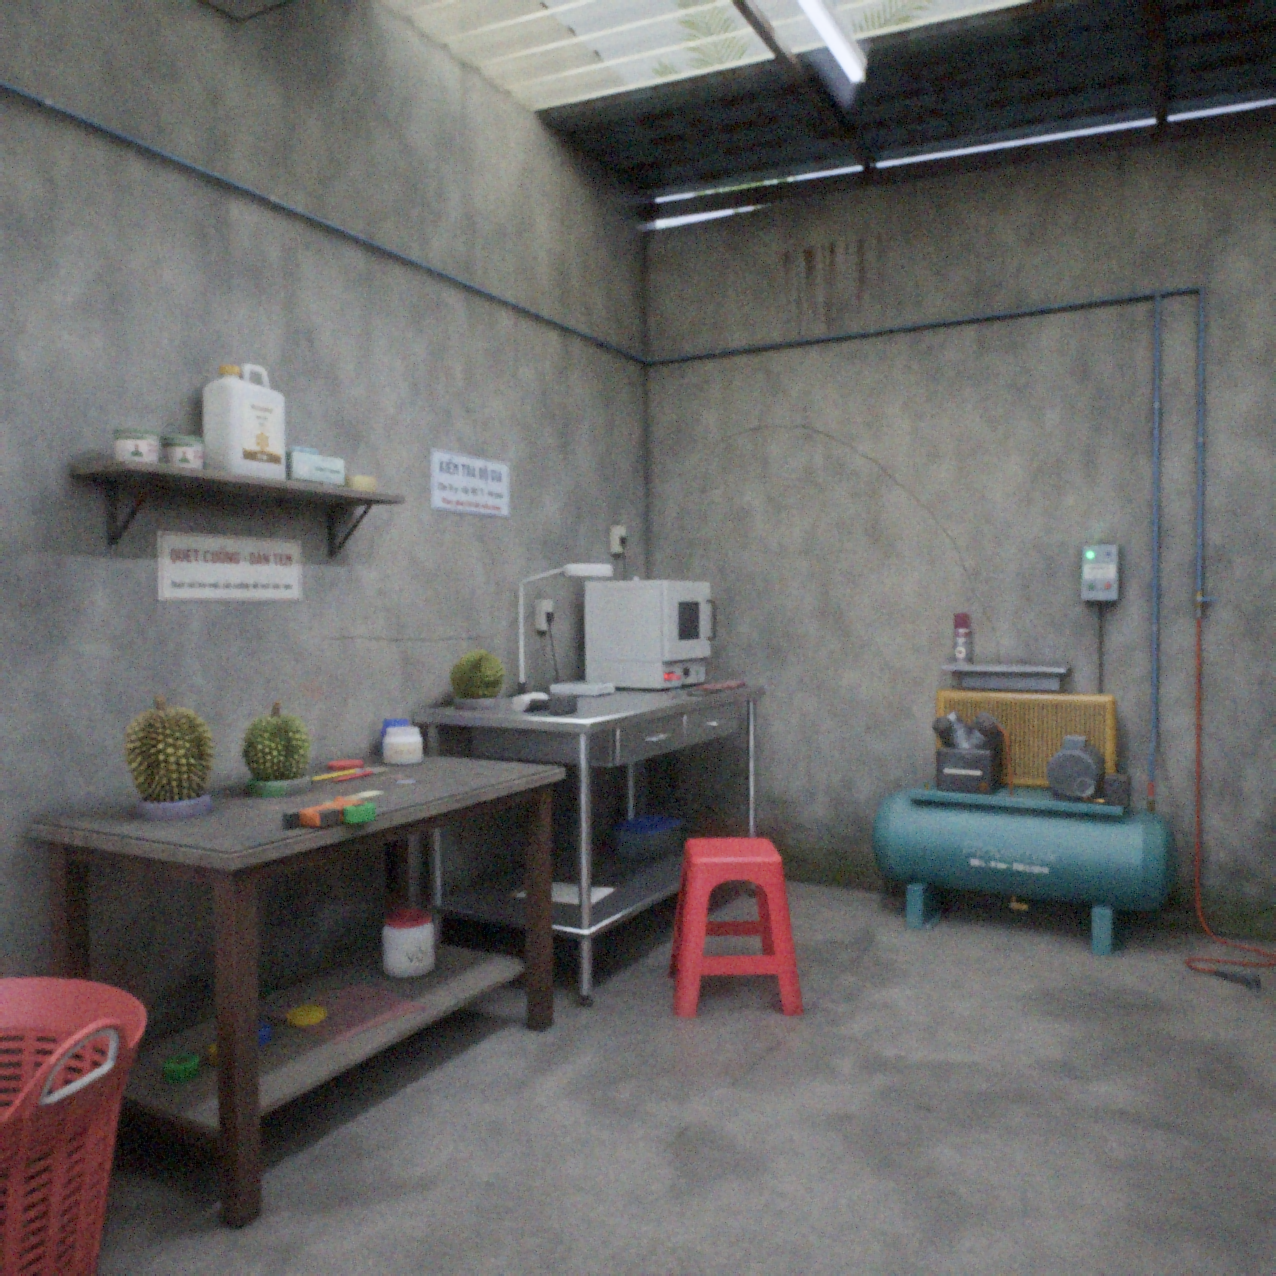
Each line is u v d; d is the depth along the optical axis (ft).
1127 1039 9.297
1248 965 11.151
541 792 9.504
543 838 9.539
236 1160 6.544
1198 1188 6.930
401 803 7.895
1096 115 12.419
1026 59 11.191
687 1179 7.085
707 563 15.183
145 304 8.231
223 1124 6.593
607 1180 7.081
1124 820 11.622
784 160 14.242
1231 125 11.853
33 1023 6.537
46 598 7.544
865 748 14.129
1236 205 11.866
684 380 15.276
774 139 13.596
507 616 12.537
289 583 9.532
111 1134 5.675
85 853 7.239
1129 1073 8.627
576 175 13.835
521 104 12.716
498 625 12.378
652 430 15.554
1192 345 12.118
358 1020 8.386
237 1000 6.523
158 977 8.377
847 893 14.052
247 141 9.093
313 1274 6.106
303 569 9.694
